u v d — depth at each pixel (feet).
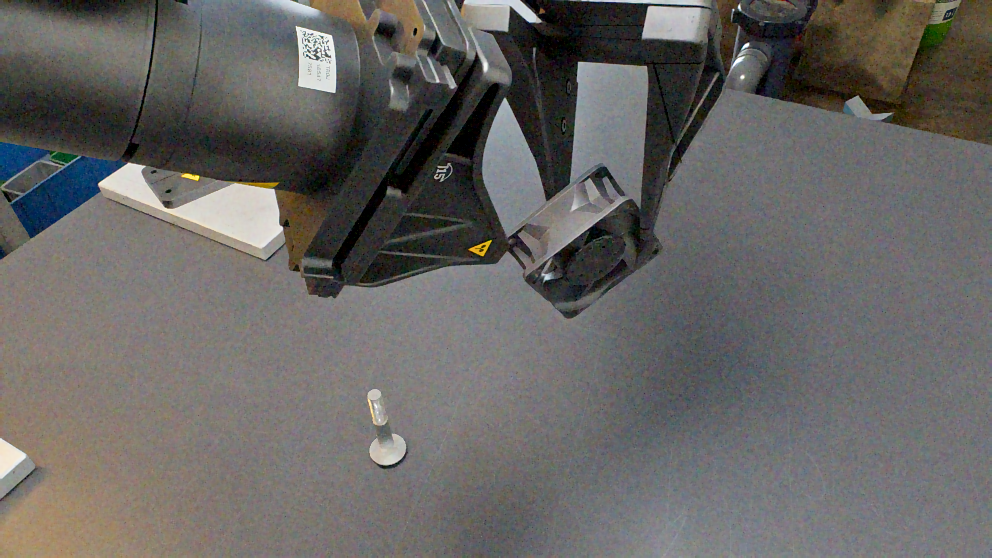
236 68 0.645
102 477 1.657
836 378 1.769
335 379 1.830
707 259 2.083
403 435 1.704
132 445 1.715
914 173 2.325
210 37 0.632
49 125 0.602
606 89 2.765
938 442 1.633
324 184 0.757
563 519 1.539
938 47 8.714
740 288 1.997
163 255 2.192
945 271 2.011
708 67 1.009
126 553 1.525
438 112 0.728
